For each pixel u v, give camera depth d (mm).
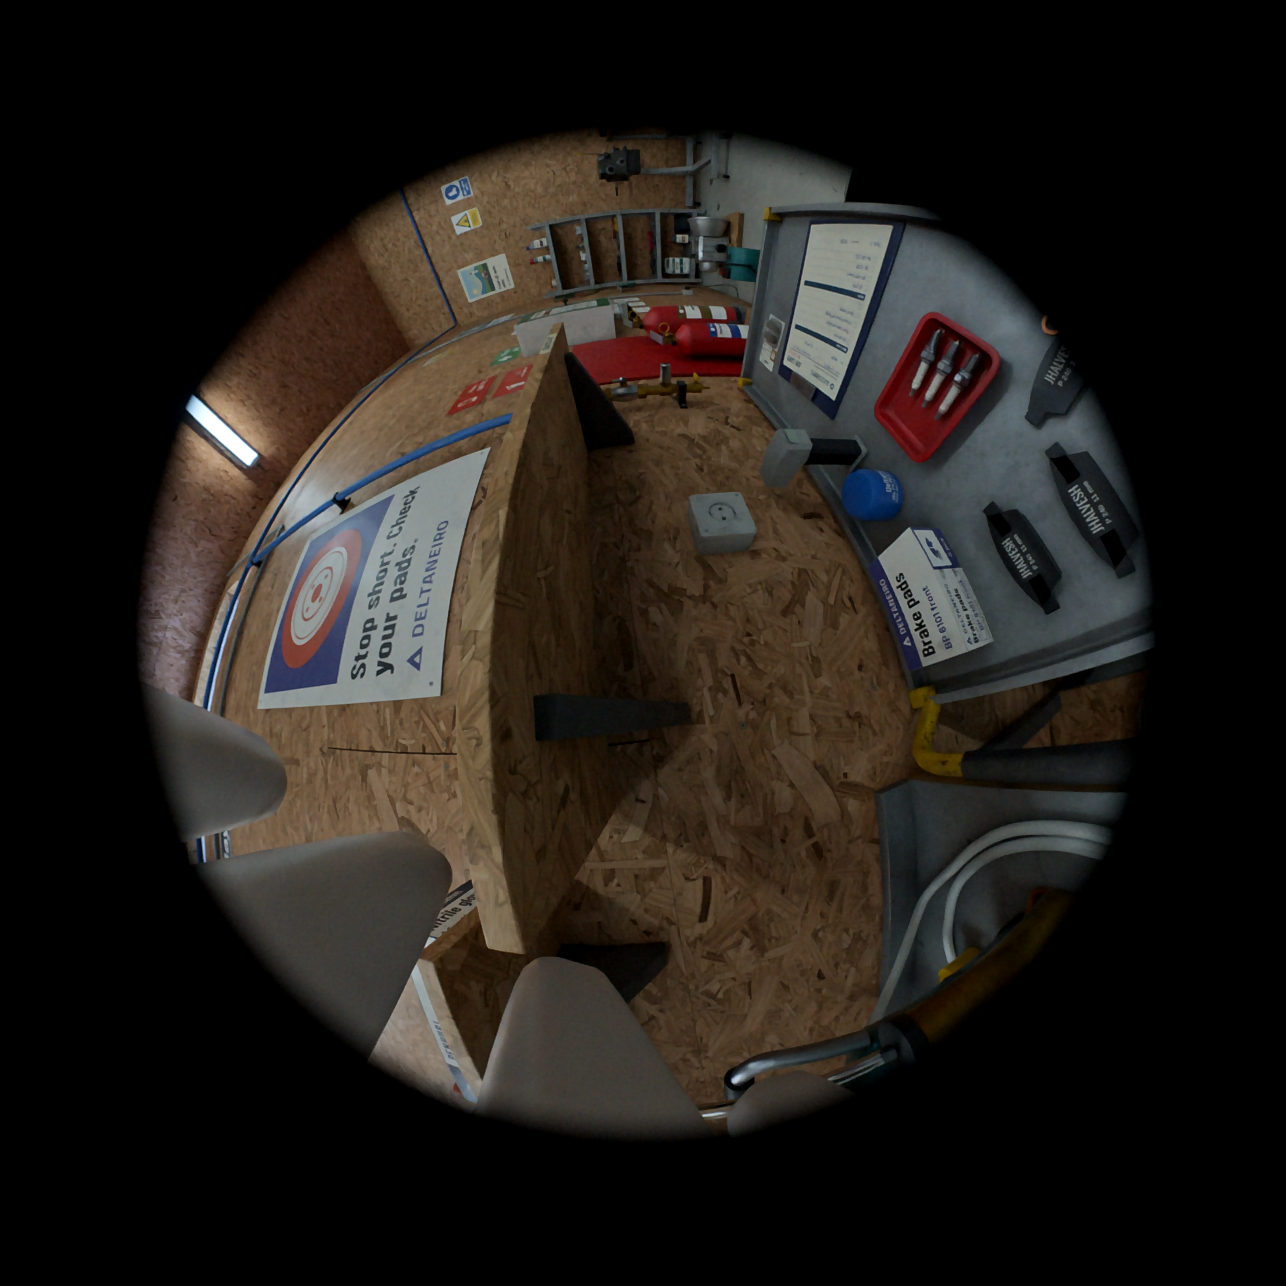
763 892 237
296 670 368
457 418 648
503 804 87
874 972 162
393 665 358
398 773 301
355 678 353
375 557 450
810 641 341
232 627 467
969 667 209
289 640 399
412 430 678
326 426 1167
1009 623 154
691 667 339
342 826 264
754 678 329
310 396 921
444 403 729
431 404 754
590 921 234
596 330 780
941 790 195
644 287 1686
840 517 384
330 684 352
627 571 391
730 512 370
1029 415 76
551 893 96
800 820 265
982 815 136
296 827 250
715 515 369
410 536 457
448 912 149
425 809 284
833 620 349
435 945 93
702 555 394
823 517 414
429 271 1131
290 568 505
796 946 202
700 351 619
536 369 211
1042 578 107
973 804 150
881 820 241
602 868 260
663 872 256
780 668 331
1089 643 71
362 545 472
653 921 233
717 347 602
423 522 467
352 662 365
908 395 195
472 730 92
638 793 291
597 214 962
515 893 73
